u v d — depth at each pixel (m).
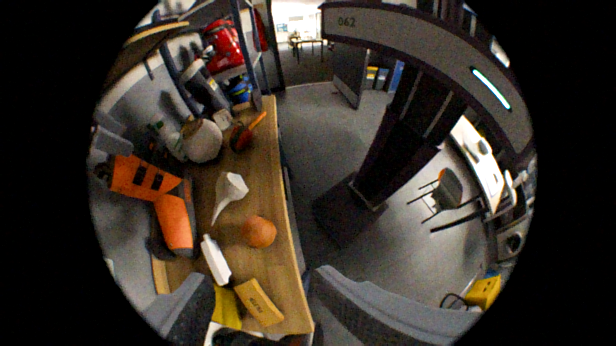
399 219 1.021
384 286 0.727
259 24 1.070
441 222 0.929
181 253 0.194
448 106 0.213
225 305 0.168
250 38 1.290
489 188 0.336
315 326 0.256
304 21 6.486
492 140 0.846
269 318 0.156
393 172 0.541
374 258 0.874
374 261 0.860
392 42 0.096
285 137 1.583
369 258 0.879
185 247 0.205
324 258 0.911
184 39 0.305
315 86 2.291
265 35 1.321
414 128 0.352
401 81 0.300
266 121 0.504
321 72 2.738
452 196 0.630
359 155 1.403
